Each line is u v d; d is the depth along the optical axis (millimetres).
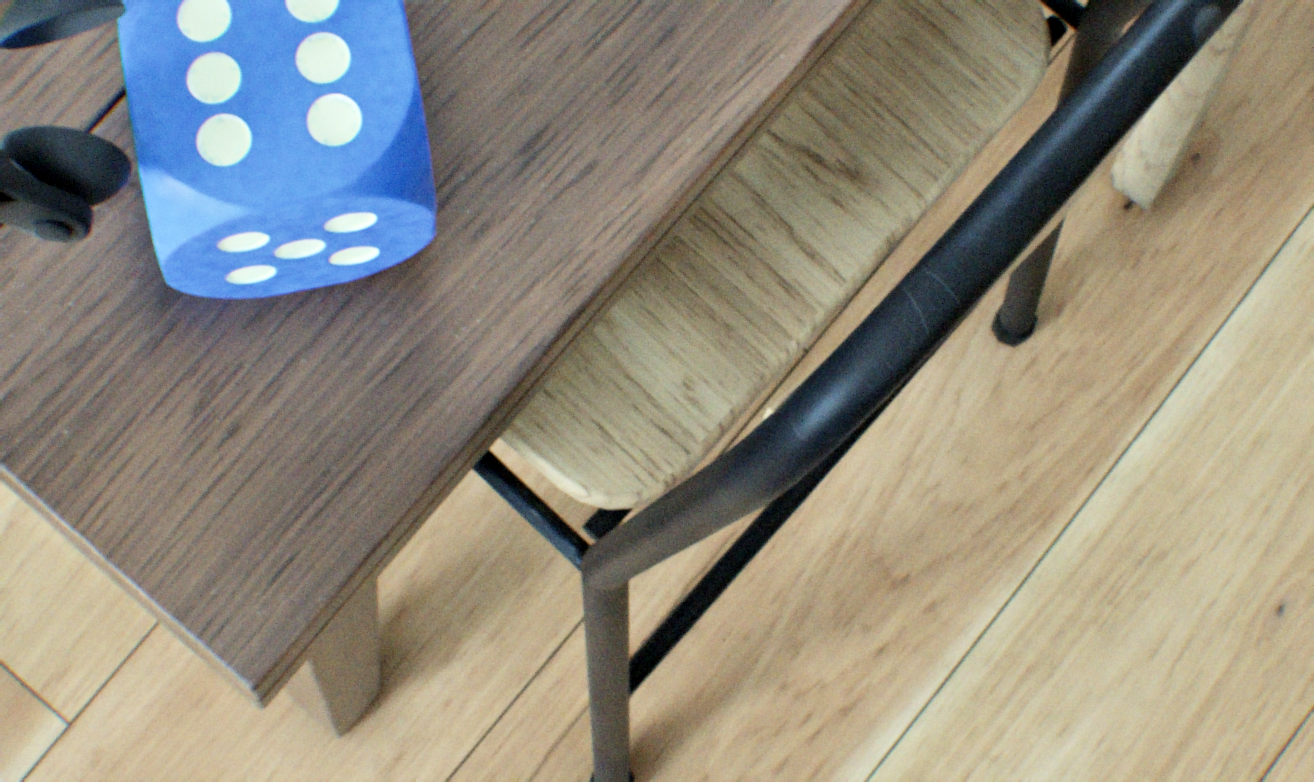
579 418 1143
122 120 856
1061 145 788
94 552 820
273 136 767
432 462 840
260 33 775
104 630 1542
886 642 1600
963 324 1657
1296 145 1717
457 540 1583
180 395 835
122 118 856
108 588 1549
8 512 1552
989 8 1216
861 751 1581
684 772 1565
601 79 880
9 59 856
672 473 1142
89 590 1547
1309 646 1632
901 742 1585
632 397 1148
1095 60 1248
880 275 1658
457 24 878
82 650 1538
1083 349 1663
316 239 800
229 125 767
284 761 1537
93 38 861
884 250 1181
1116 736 1602
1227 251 1692
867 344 778
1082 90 797
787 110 1191
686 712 1574
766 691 1583
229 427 835
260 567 825
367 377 844
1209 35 810
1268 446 1662
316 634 848
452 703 1558
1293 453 1663
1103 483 1642
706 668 1582
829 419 788
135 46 769
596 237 866
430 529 1583
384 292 852
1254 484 1654
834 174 1186
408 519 844
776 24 892
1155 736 1605
